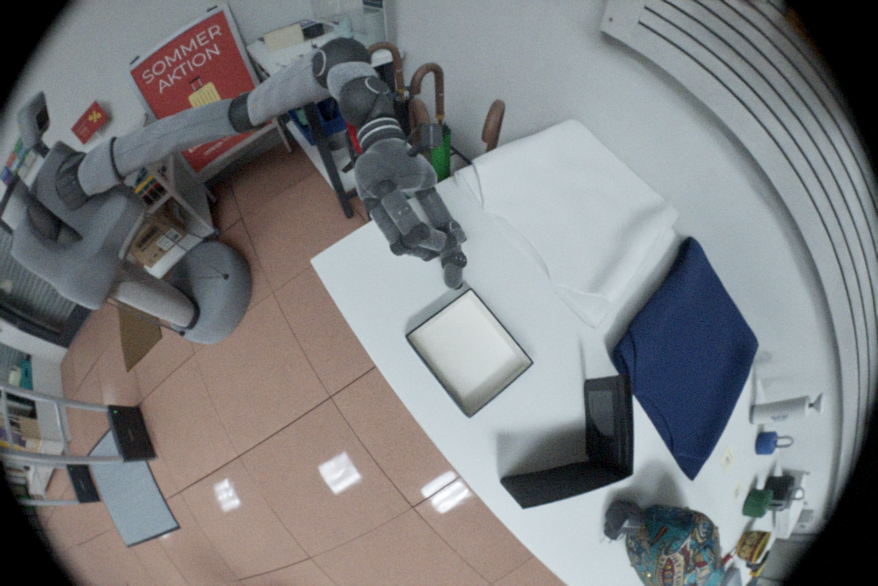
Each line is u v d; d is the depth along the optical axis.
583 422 0.306
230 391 1.082
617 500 0.251
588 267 0.365
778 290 0.231
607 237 0.381
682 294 0.328
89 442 0.794
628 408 0.232
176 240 1.211
